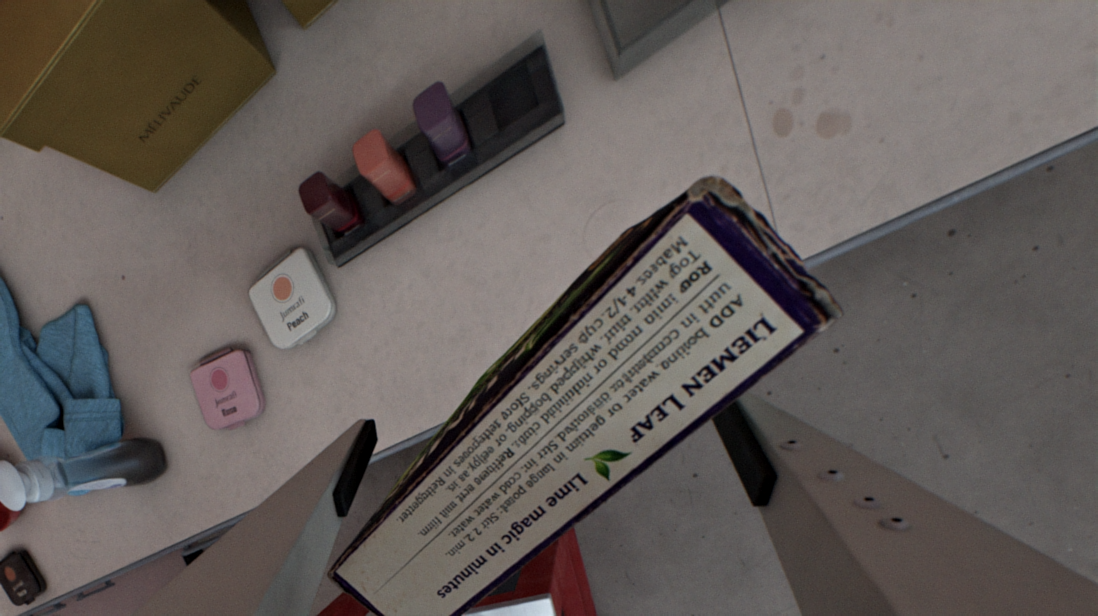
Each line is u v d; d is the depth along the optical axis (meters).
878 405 0.956
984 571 0.059
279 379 0.512
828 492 0.075
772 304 0.079
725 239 0.077
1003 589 0.057
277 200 0.463
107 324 0.567
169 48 0.370
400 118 0.410
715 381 0.085
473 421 0.099
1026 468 0.909
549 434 0.095
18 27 0.339
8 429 0.669
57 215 0.549
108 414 0.573
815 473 0.079
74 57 0.342
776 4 0.320
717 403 0.086
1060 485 0.900
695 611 1.170
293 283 0.463
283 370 0.508
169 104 0.415
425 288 0.440
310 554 0.099
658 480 1.121
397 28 0.393
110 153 0.434
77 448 0.577
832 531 0.069
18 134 0.376
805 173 0.337
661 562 1.166
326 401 0.501
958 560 0.061
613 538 1.188
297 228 0.463
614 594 1.223
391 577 0.117
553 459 0.097
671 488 1.116
